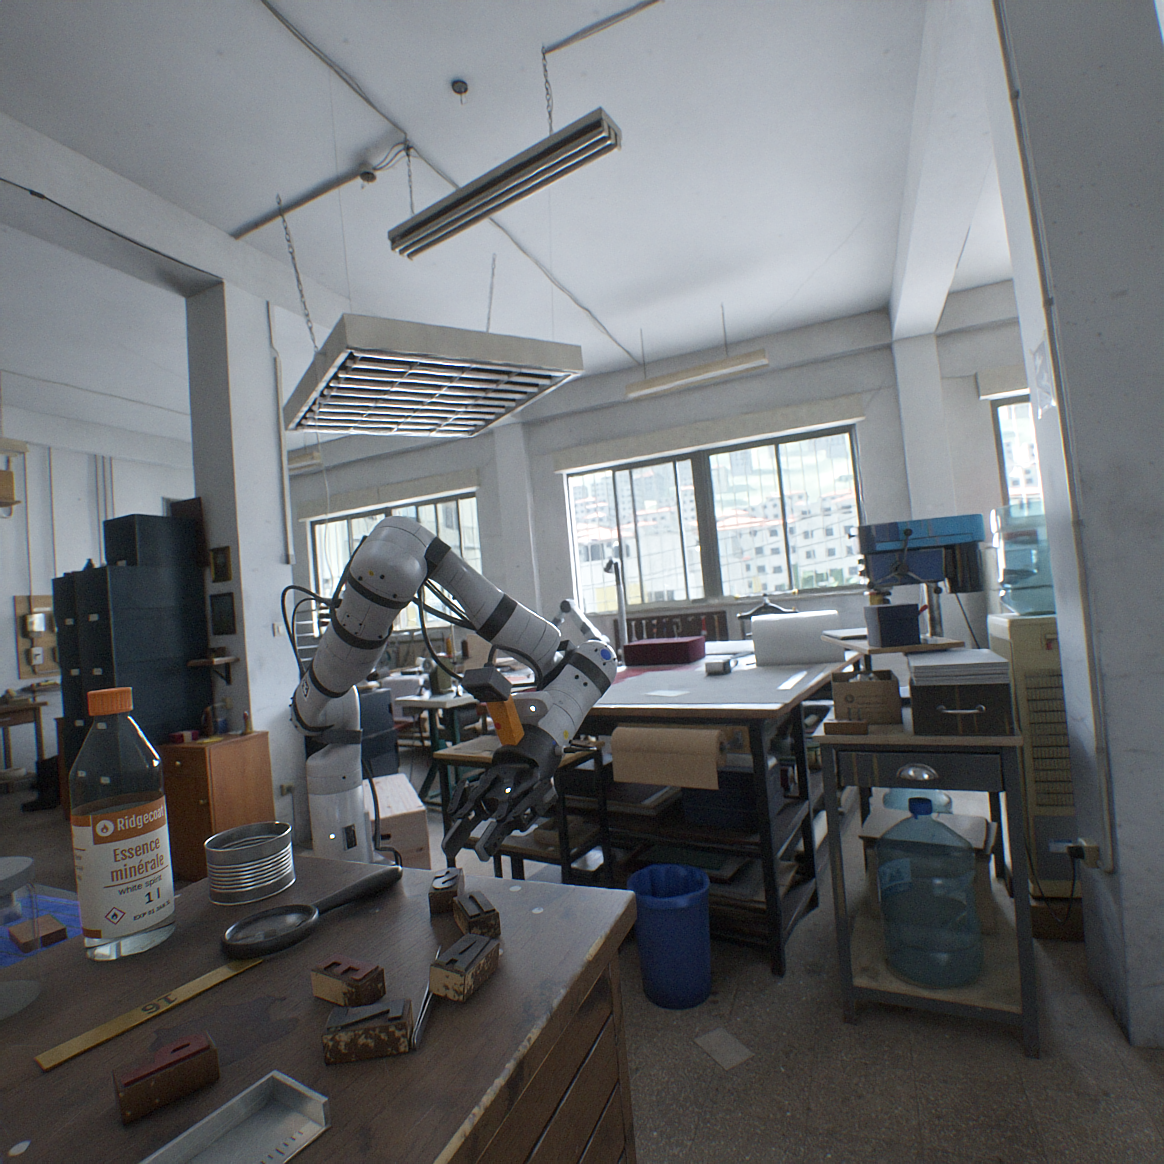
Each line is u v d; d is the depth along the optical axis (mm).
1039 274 1651
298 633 8547
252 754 3375
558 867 2812
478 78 2777
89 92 2594
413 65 2672
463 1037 418
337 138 3049
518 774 735
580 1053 517
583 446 6798
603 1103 548
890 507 5703
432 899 603
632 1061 1719
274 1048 419
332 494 8300
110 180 3060
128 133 2850
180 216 3411
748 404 6198
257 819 3359
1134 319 1548
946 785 1644
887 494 5712
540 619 893
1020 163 1727
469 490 7479
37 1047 430
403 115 2949
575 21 2531
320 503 8261
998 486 5364
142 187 3220
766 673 2826
